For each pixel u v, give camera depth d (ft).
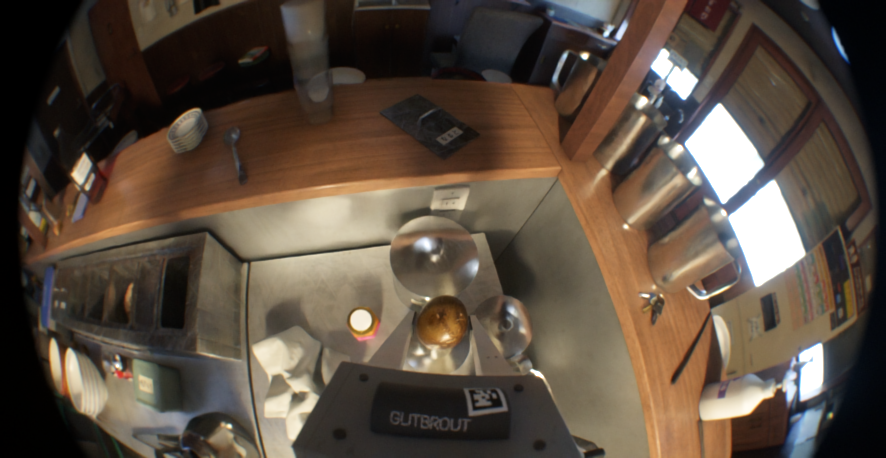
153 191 1.028
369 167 1.359
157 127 5.440
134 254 1.023
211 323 1.147
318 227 1.669
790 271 2.119
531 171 1.558
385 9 5.335
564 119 1.914
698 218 0.994
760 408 1.987
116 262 0.944
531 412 0.385
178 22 3.336
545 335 2.160
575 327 1.750
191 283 1.096
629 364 1.218
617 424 1.227
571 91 1.734
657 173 1.158
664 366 1.023
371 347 1.650
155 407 0.734
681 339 1.115
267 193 1.185
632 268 1.308
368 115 1.569
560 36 6.844
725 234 1.004
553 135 1.766
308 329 1.623
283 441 1.174
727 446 0.672
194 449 0.652
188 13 3.341
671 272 1.163
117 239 0.961
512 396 0.433
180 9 3.031
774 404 1.572
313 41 5.965
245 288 1.656
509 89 1.992
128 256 1.001
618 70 1.075
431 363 1.342
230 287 1.479
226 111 1.454
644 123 1.293
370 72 6.941
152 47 3.285
